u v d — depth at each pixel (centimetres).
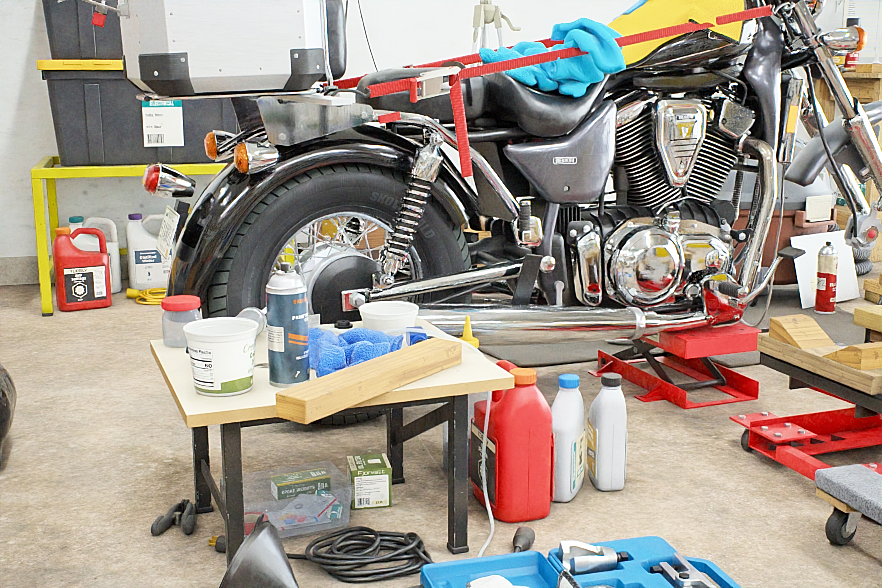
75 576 179.2
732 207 275.5
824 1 272.5
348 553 184.1
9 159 405.6
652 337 274.9
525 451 196.8
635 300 259.3
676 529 197.0
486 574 176.3
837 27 488.7
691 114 258.6
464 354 191.8
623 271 256.4
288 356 170.9
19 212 410.4
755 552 187.8
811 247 375.2
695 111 259.4
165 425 253.7
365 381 164.5
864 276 430.7
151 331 342.8
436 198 243.0
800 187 371.2
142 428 251.7
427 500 210.0
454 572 175.3
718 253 266.3
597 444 212.8
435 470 225.5
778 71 270.1
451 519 186.4
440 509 205.8
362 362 173.0
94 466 228.0
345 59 231.2
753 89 283.4
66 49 353.9
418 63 440.1
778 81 269.8
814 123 299.9
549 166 245.0
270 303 169.9
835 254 358.3
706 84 265.7
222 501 182.3
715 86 271.5
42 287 360.9
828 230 414.9
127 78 235.8
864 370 199.9
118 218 420.7
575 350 317.8
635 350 285.9
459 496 185.0
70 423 255.2
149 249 402.0
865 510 179.0
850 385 202.2
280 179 228.4
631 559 177.3
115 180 417.4
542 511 200.6
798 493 213.6
